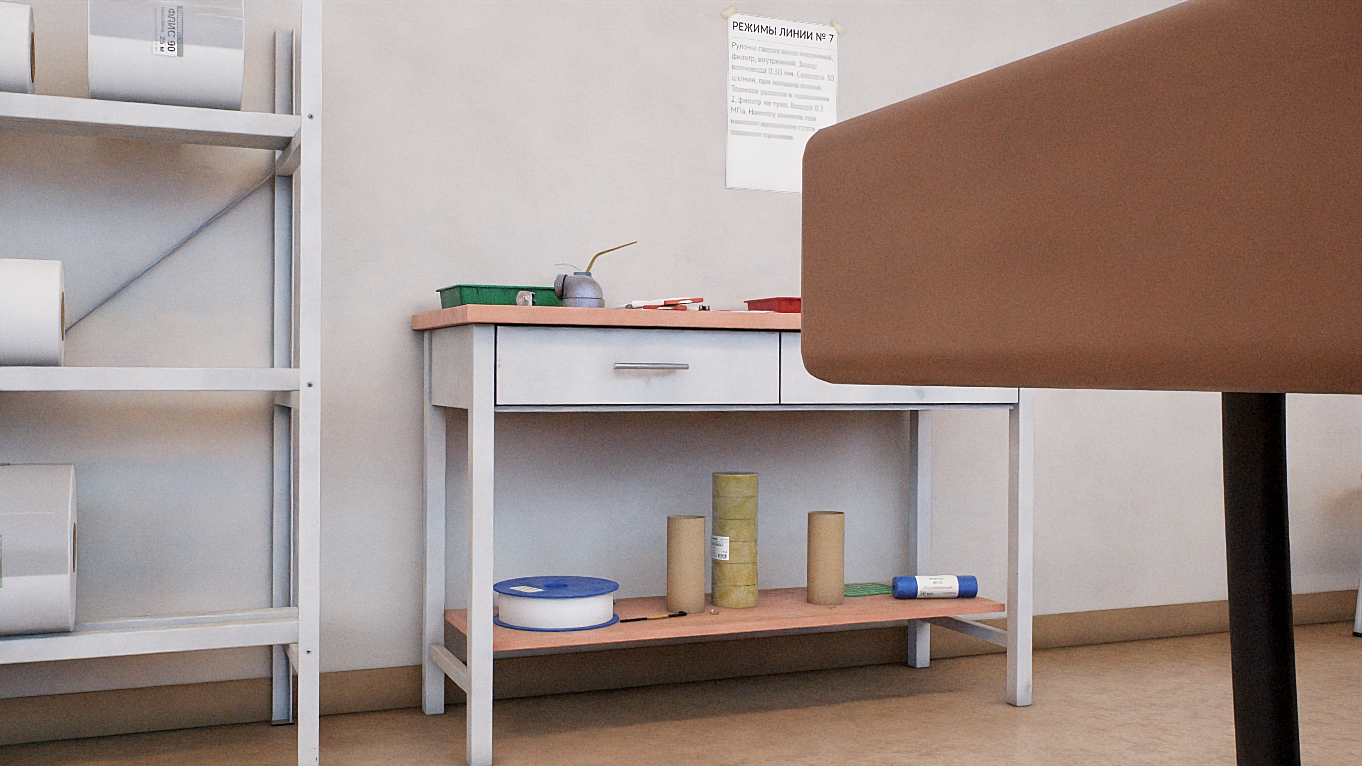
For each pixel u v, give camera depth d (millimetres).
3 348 2234
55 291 2254
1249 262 72
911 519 3256
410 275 2822
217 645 2373
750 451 3143
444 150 2848
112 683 2599
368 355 2789
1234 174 73
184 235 2644
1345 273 67
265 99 2702
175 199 2636
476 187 2876
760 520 3155
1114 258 82
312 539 2296
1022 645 2870
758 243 3146
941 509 3356
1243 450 159
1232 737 2634
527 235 2922
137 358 2612
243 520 2693
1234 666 161
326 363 2755
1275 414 158
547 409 2463
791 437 3186
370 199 2787
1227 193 74
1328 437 3884
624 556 3020
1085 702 2909
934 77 3336
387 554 2808
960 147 98
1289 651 158
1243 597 159
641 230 3028
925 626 3244
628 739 2590
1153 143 79
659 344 2529
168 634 2341
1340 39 67
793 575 3191
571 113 2960
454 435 2862
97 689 2589
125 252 2601
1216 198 74
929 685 3058
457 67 2857
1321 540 3877
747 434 3139
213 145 2506
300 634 2289
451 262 2856
